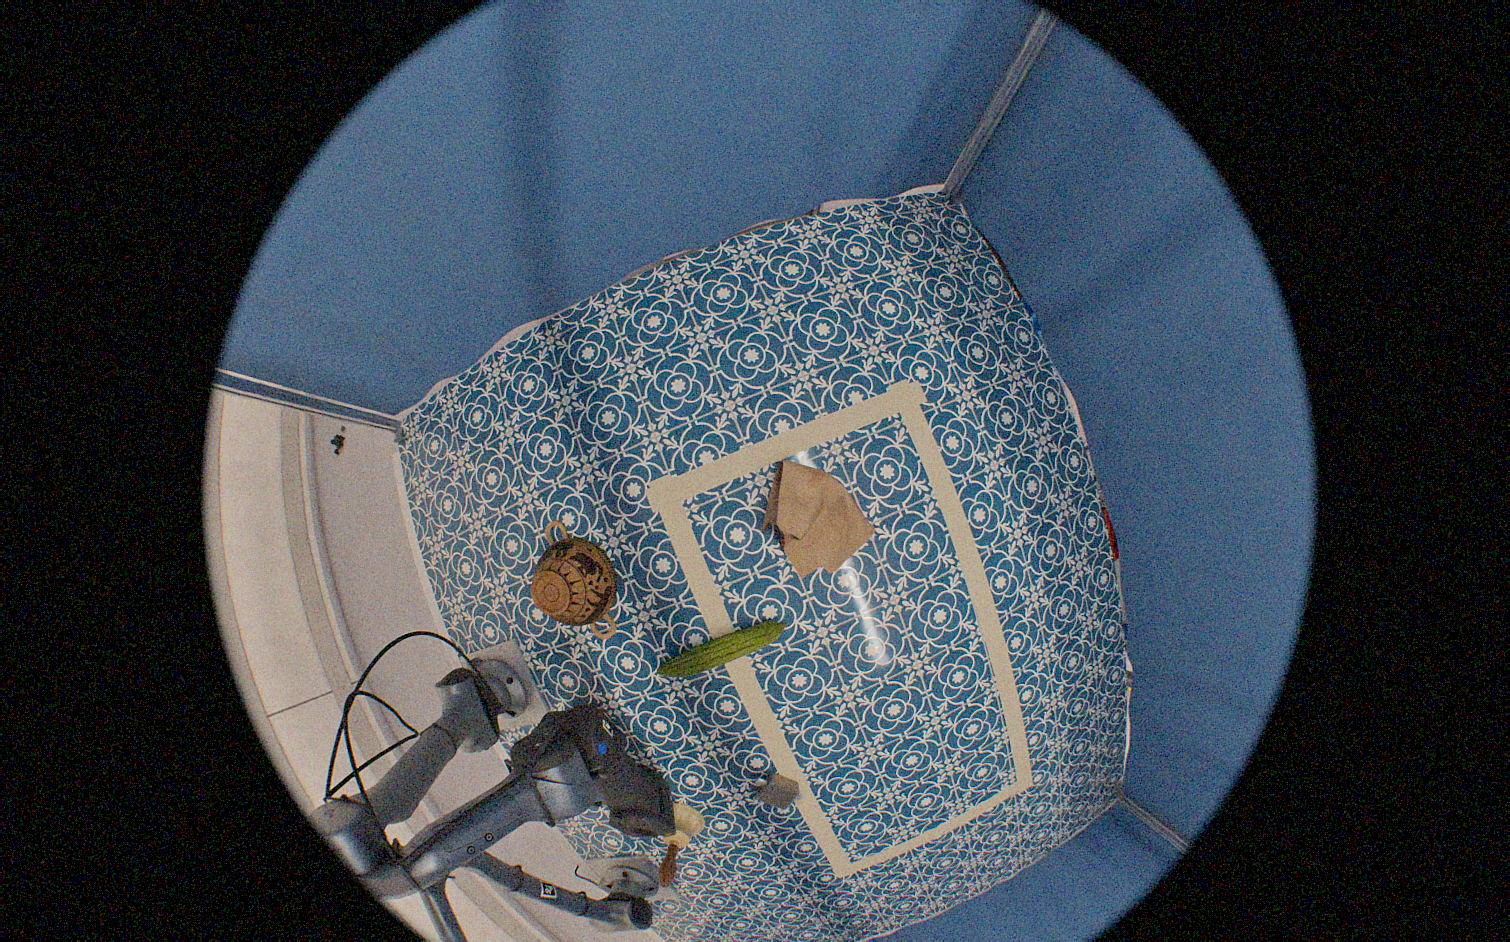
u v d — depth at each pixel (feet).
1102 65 0.425
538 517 1.786
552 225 1.244
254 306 0.454
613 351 1.817
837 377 1.802
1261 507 0.671
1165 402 1.134
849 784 1.716
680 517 1.780
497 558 1.779
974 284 1.821
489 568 1.777
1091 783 1.677
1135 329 1.149
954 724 1.725
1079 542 1.758
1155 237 0.811
